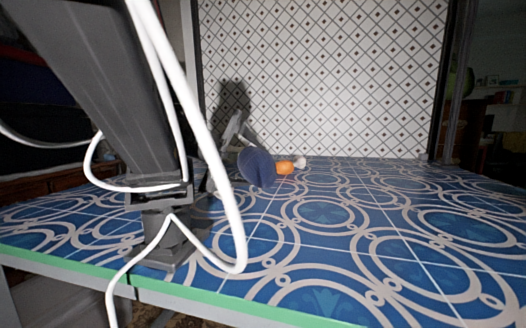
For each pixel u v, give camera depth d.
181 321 1.047
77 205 0.434
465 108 0.987
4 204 0.997
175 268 0.236
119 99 0.140
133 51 0.118
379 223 0.344
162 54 0.077
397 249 0.275
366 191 0.500
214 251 0.275
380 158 0.930
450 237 0.301
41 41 0.102
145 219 0.244
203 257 0.263
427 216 0.367
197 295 0.216
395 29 0.844
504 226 0.330
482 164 2.580
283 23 0.949
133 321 1.050
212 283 0.220
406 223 0.343
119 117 0.154
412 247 0.278
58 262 0.270
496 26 3.117
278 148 1.079
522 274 0.228
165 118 0.187
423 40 0.828
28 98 1.154
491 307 0.188
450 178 0.602
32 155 1.141
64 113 1.281
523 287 0.210
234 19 1.002
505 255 0.260
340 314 0.183
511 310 0.185
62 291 0.847
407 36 0.838
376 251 0.271
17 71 1.098
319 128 1.004
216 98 1.111
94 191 0.523
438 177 0.614
